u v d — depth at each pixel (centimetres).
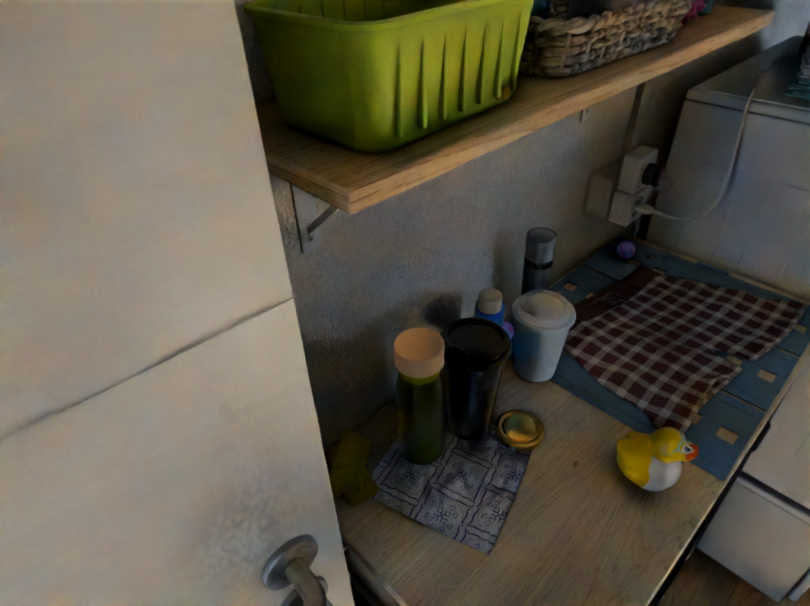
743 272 109.2
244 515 41.2
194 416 33.5
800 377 110.2
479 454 74.3
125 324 27.7
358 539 65.2
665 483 66.1
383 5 45.8
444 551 63.6
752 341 88.9
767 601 142.0
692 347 88.6
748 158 99.5
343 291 66.6
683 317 94.8
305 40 34.2
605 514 66.7
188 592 40.8
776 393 81.0
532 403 81.4
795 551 128.8
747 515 134.4
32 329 24.8
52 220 23.3
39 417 27.1
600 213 102.7
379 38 31.4
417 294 77.9
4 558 29.0
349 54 32.2
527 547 63.7
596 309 97.1
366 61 32.2
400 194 66.3
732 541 141.5
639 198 101.9
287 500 44.1
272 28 35.9
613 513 66.8
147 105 23.8
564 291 103.0
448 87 38.0
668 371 84.4
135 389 29.8
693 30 64.1
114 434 30.2
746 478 130.7
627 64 53.2
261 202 29.9
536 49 48.5
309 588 45.3
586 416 79.1
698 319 94.3
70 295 25.2
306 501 46.0
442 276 80.5
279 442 40.1
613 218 102.0
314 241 59.3
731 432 76.0
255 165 28.7
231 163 27.7
